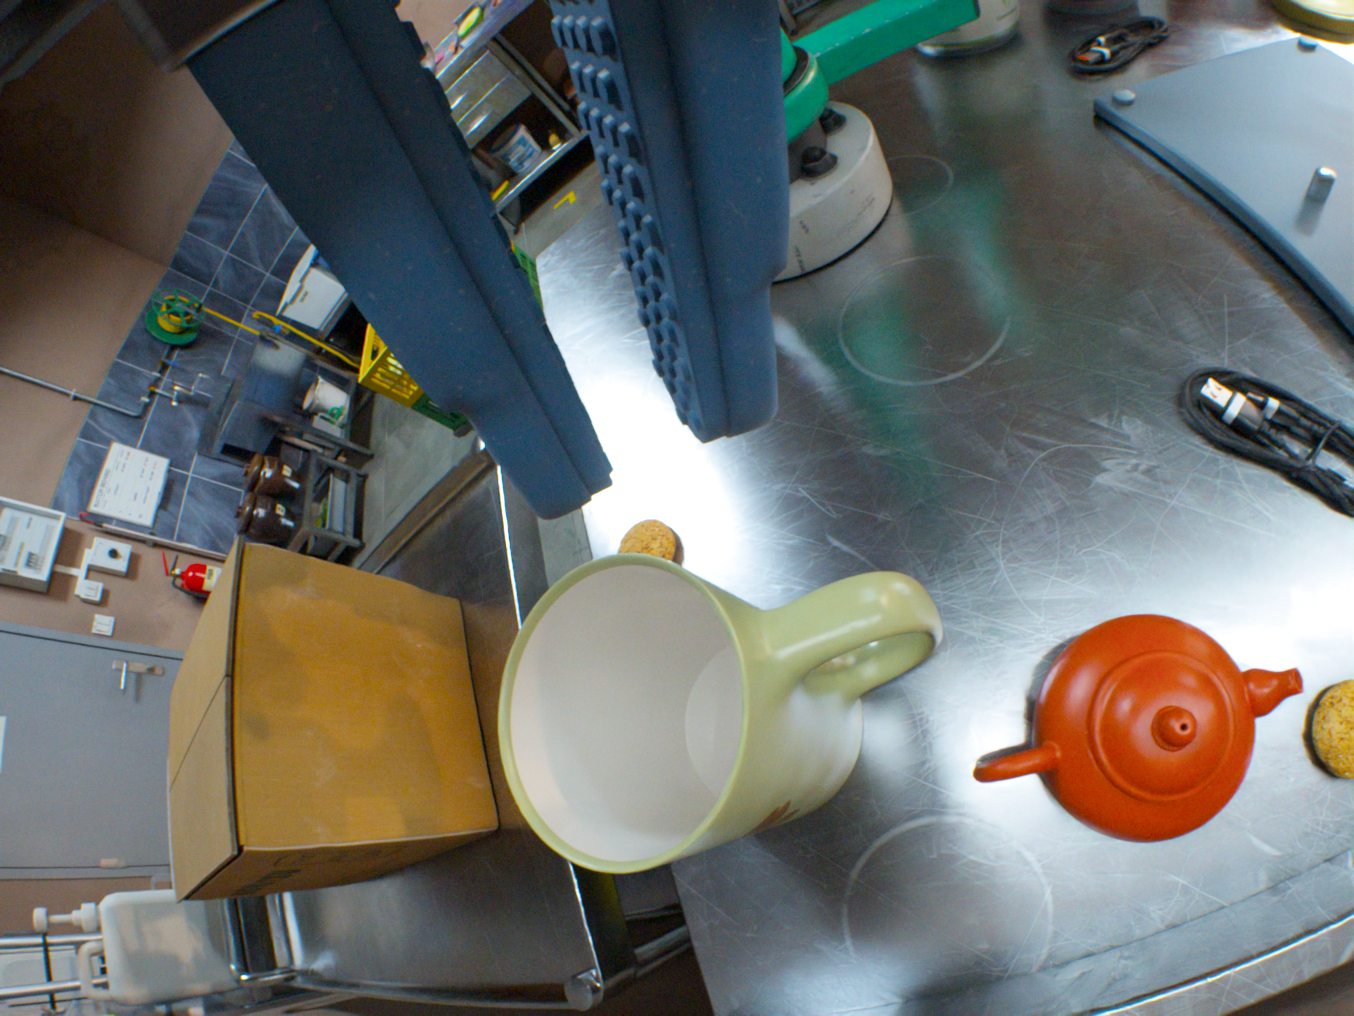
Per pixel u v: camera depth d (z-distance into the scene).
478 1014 0.489
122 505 1.584
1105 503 0.193
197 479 1.966
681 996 0.428
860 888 0.225
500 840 0.386
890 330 0.254
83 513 1.366
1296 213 0.131
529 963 0.356
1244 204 0.147
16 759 1.010
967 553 0.223
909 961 0.208
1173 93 0.160
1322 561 0.141
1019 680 0.205
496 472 0.421
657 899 0.704
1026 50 0.220
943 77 0.252
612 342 0.363
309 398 2.477
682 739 0.275
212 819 0.245
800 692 0.158
